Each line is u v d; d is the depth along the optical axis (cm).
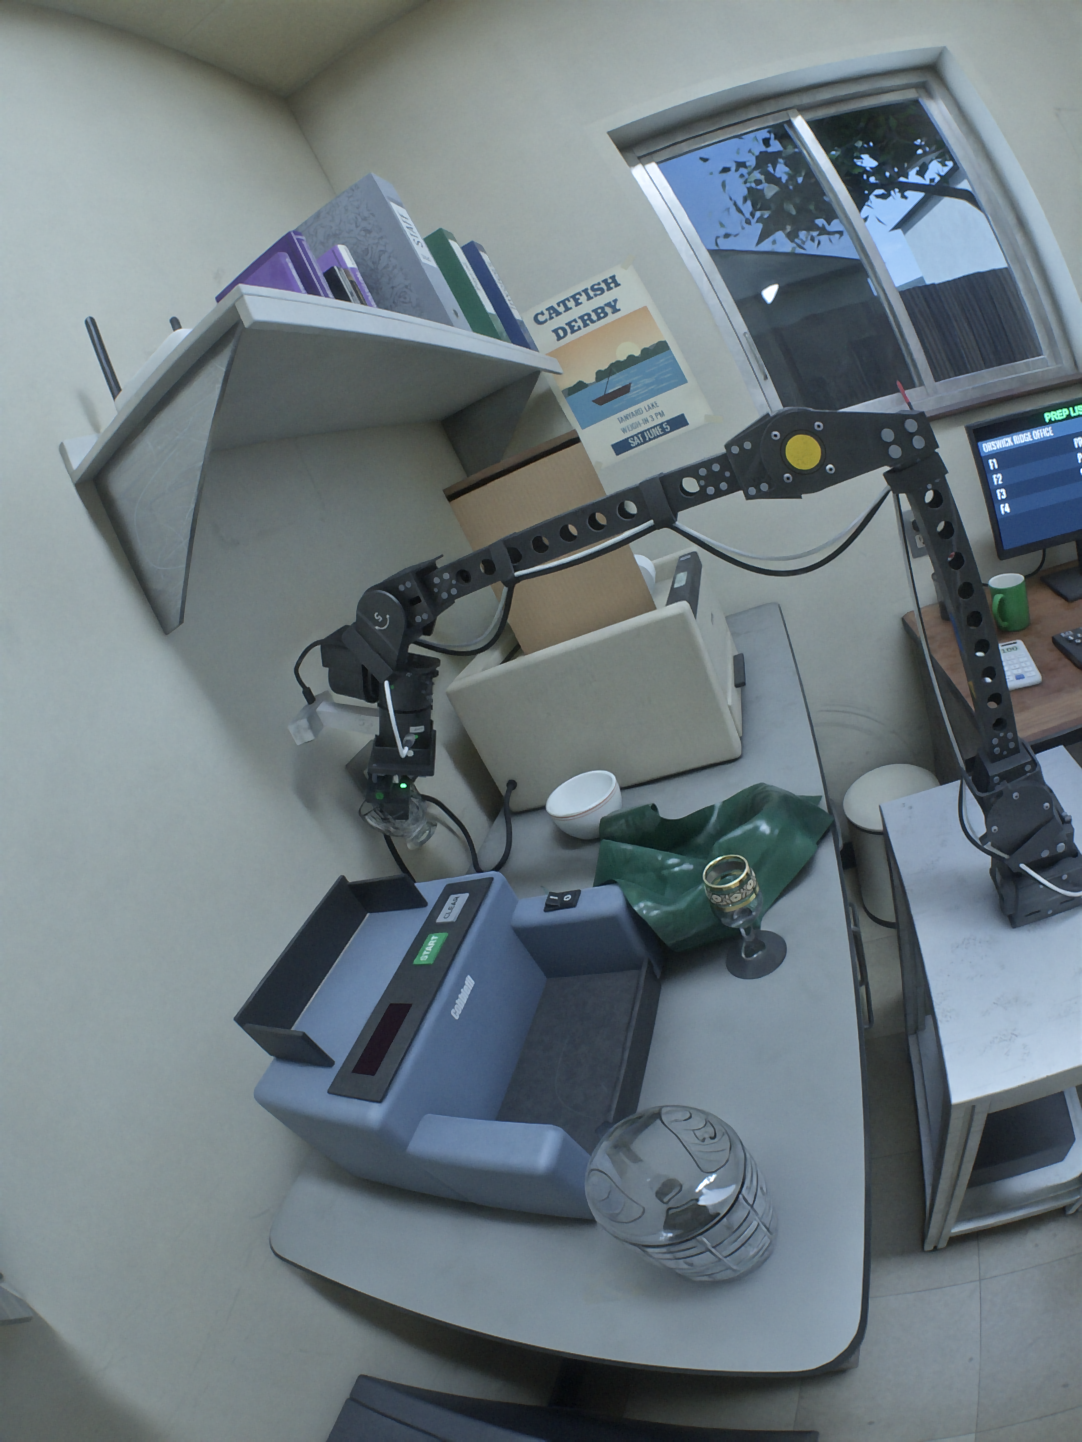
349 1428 28.9
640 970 51.6
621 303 110.9
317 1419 28.8
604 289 110.1
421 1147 33.1
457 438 127.8
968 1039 41.9
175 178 60.3
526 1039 49.3
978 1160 57.5
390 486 102.0
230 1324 30.4
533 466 82.2
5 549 38.6
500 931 51.8
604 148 92.4
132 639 51.0
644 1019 46.7
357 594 86.6
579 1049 45.9
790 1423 41.9
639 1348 22.2
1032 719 72.3
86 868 40.8
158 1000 42.6
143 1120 35.9
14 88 27.0
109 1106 33.8
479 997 46.1
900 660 131.6
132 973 41.4
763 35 66.9
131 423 43.0
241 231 75.1
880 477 114.0
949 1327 45.6
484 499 84.0
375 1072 35.8
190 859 51.1
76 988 36.0
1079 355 88.8
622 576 88.1
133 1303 24.6
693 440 122.2
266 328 37.2
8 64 23.7
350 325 46.6
